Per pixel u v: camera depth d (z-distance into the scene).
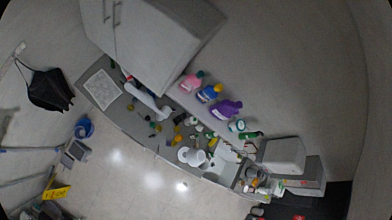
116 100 1.192
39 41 0.283
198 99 1.013
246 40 0.577
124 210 1.535
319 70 0.451
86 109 1.553
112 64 1.184
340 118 0.530
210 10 0.473
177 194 2.078
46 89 0.530
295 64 0.522
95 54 1.035
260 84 0.761
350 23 0.178
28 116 0.411
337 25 0.235
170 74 0.623
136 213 1.617
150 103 1.074
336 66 0.366
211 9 0.480
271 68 0.629
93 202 1.301
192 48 0.431
